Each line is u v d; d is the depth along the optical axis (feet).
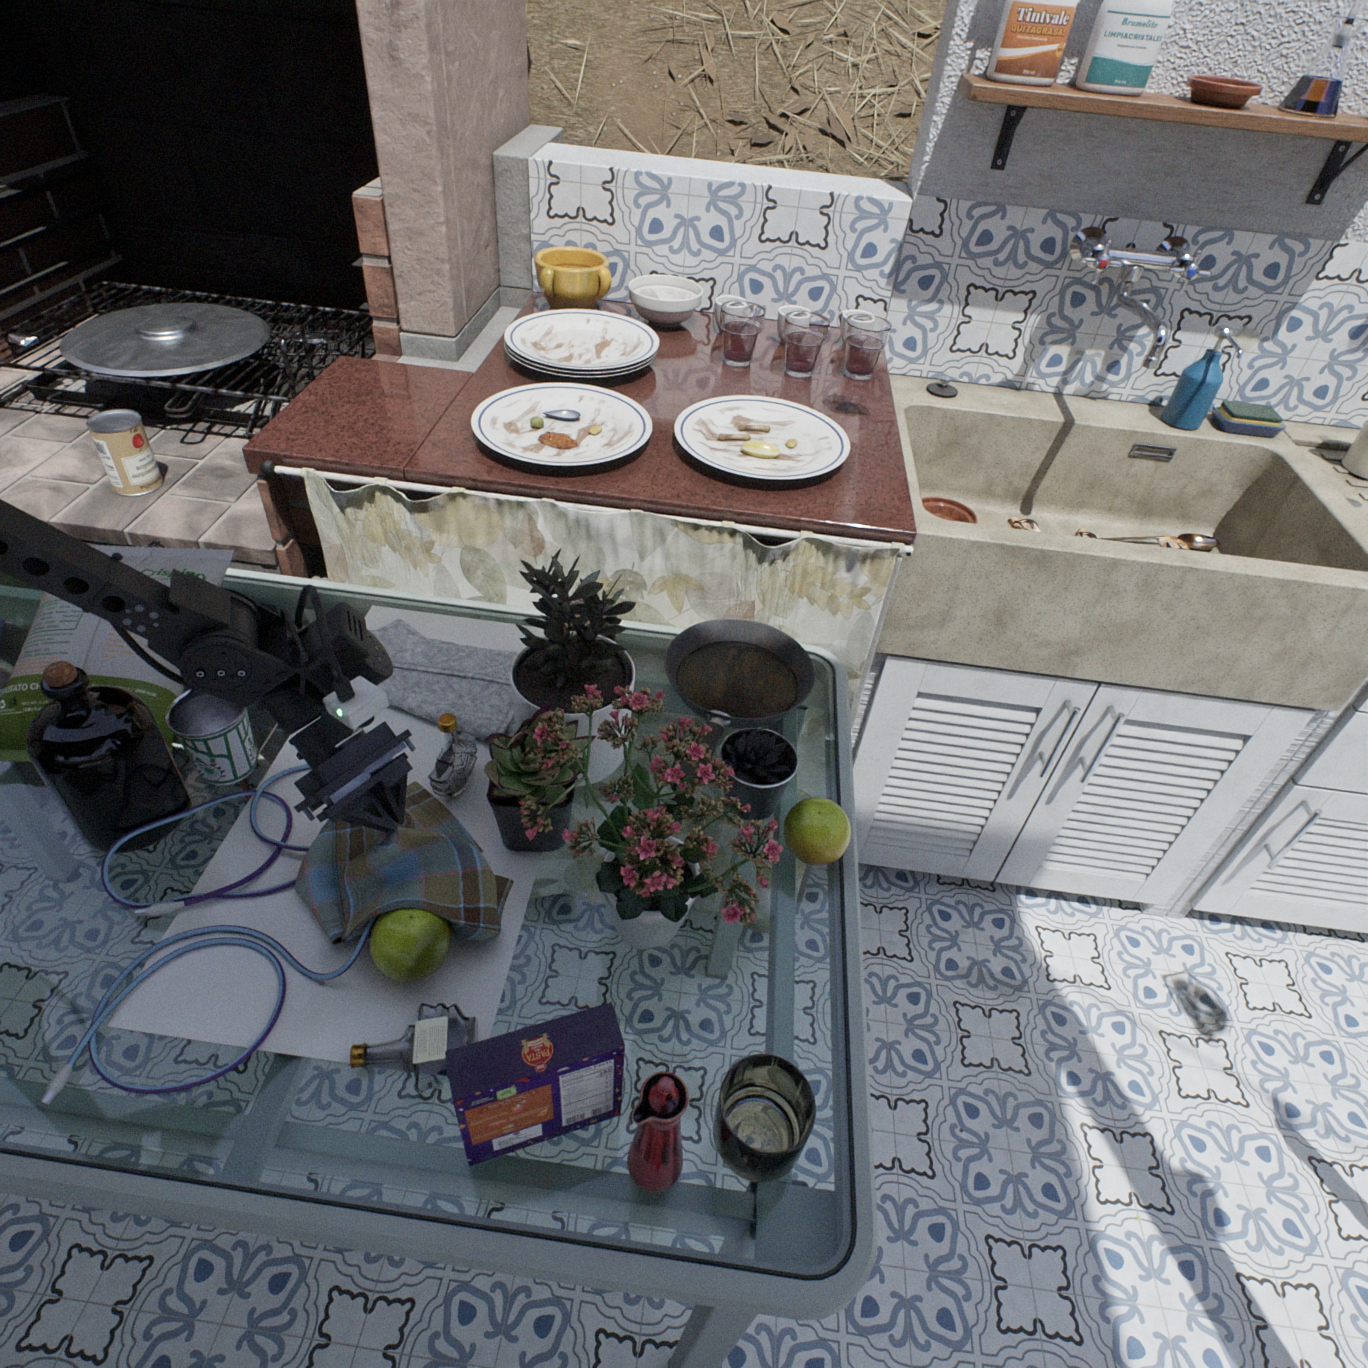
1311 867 5.531
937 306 5.379
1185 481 5.510
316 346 5.482
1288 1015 5.615
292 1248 4.240
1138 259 4.893
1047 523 5.685
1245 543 5.451
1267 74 4.475
